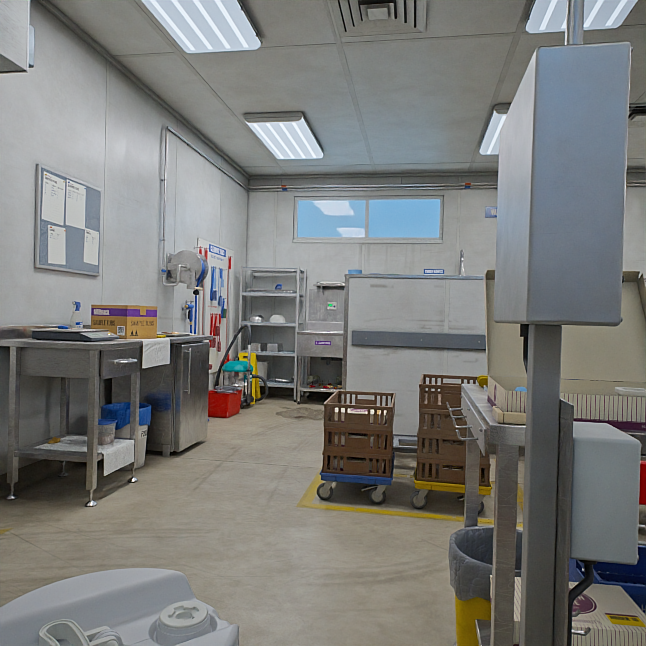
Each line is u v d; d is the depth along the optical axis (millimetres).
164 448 4104
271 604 2050
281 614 1984
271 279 7497
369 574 2312
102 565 2329
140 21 3626
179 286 5463
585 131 668
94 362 3016
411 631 1900
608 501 745
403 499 3286
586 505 750
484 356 4370
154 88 4694
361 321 4535
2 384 3165
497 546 1132
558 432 799
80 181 3794
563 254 673
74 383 3829
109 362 3110
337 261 7341
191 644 694
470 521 1782
